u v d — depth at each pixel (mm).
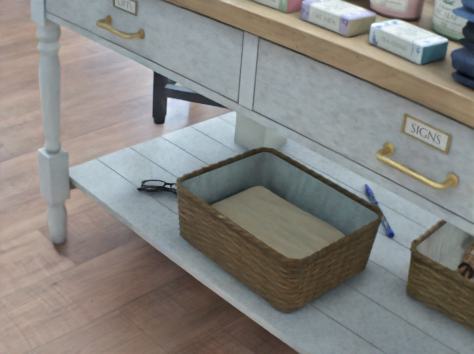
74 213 1909
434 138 852
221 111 2537
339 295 1386
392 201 1712
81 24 1366
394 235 1584
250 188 1575
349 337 1279
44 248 1759
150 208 1611
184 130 1961
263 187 1591
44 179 1685
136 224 1551
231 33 1063
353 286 1414
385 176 929
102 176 1717
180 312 1595
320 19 929
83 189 1673
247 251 1338
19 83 2646
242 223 1454
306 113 1001
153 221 1566
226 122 2023
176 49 1170
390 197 1728
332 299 1374
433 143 855
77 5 1357
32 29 3203
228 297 1369
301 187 1566
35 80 2679
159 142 1890
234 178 1583
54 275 1670
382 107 899
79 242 1796
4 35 3118
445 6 926
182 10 1130
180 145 1884
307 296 1343
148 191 1673
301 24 937
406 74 818
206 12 1041
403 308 1360
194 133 1950
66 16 1400
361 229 1356
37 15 1480
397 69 825
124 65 2860
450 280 1293
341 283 1420
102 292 1632
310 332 1286
